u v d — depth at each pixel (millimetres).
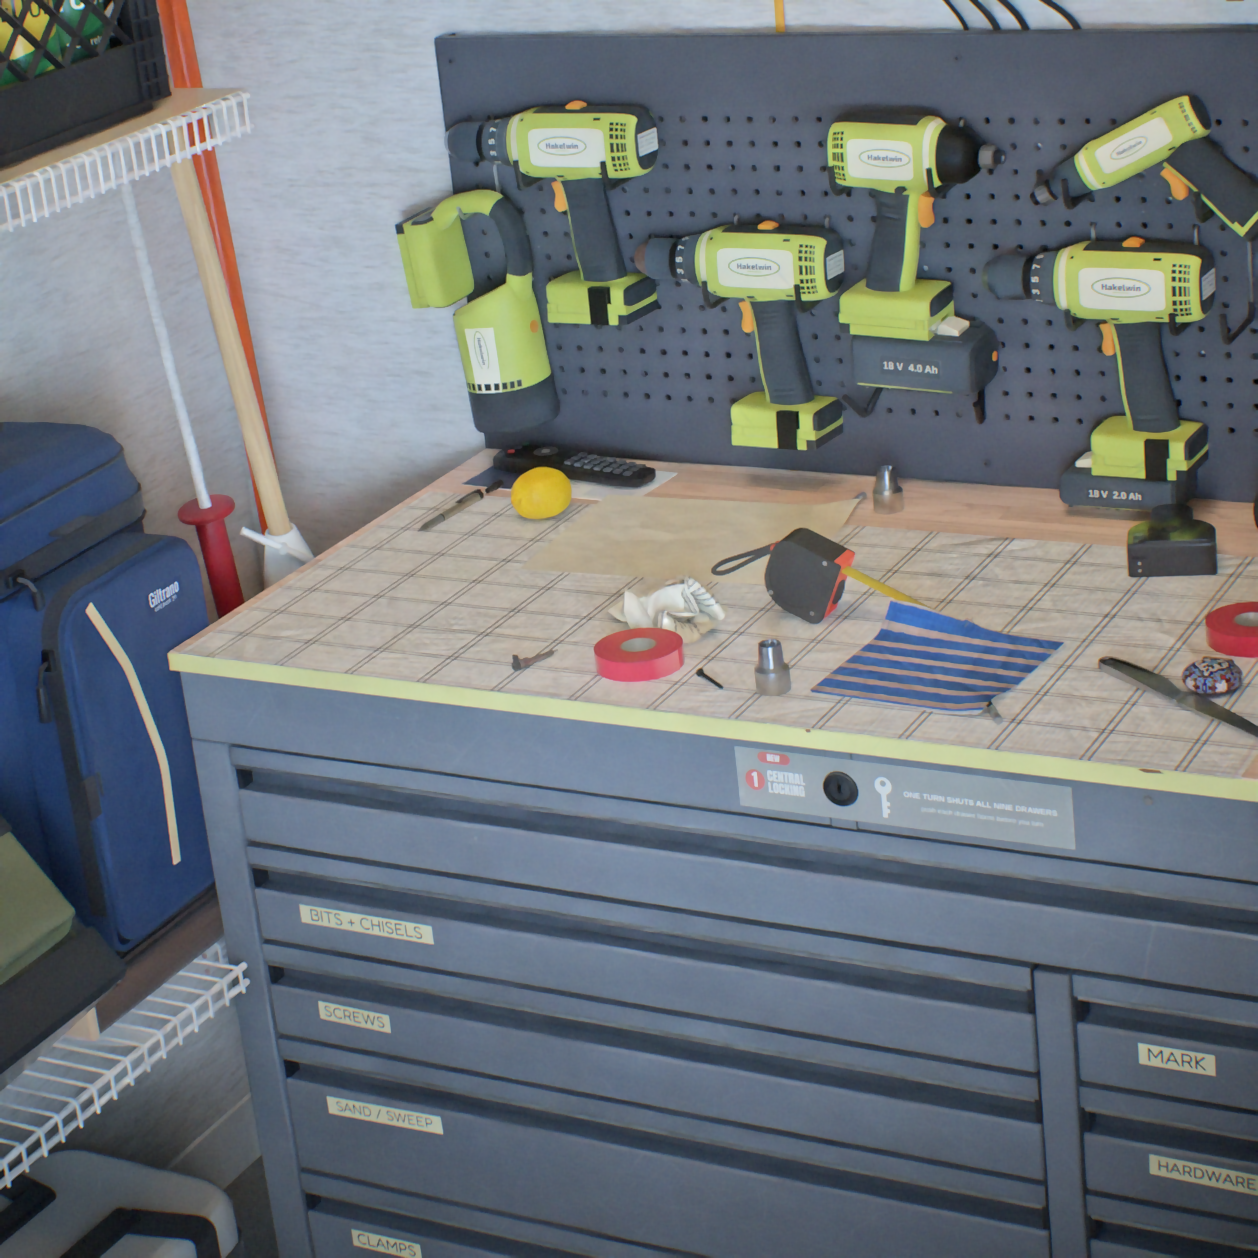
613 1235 2723
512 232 3032
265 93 3261
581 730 2541
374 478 3367
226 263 3261
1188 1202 2399
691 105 2955
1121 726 2346
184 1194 2923
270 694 2704
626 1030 2659
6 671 2653
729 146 2951
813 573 2608
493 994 2695
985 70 2788
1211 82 2683
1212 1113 2359
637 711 2496
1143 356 2747
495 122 3020
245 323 3285
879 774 2405
